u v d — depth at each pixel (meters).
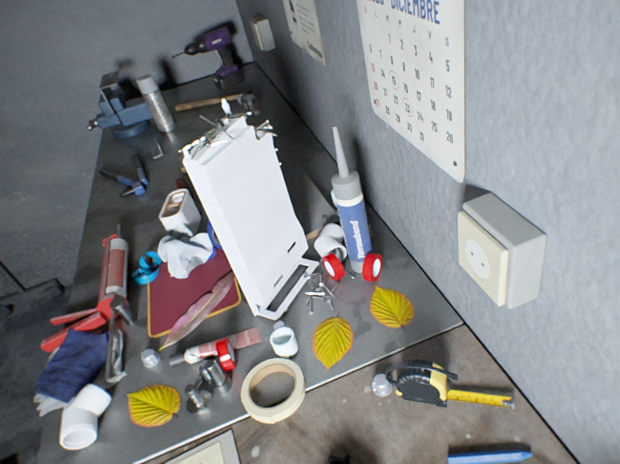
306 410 0.681
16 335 2.335
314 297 0.856
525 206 0.470
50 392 0.795
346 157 1.131
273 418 0.672
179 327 0.867
